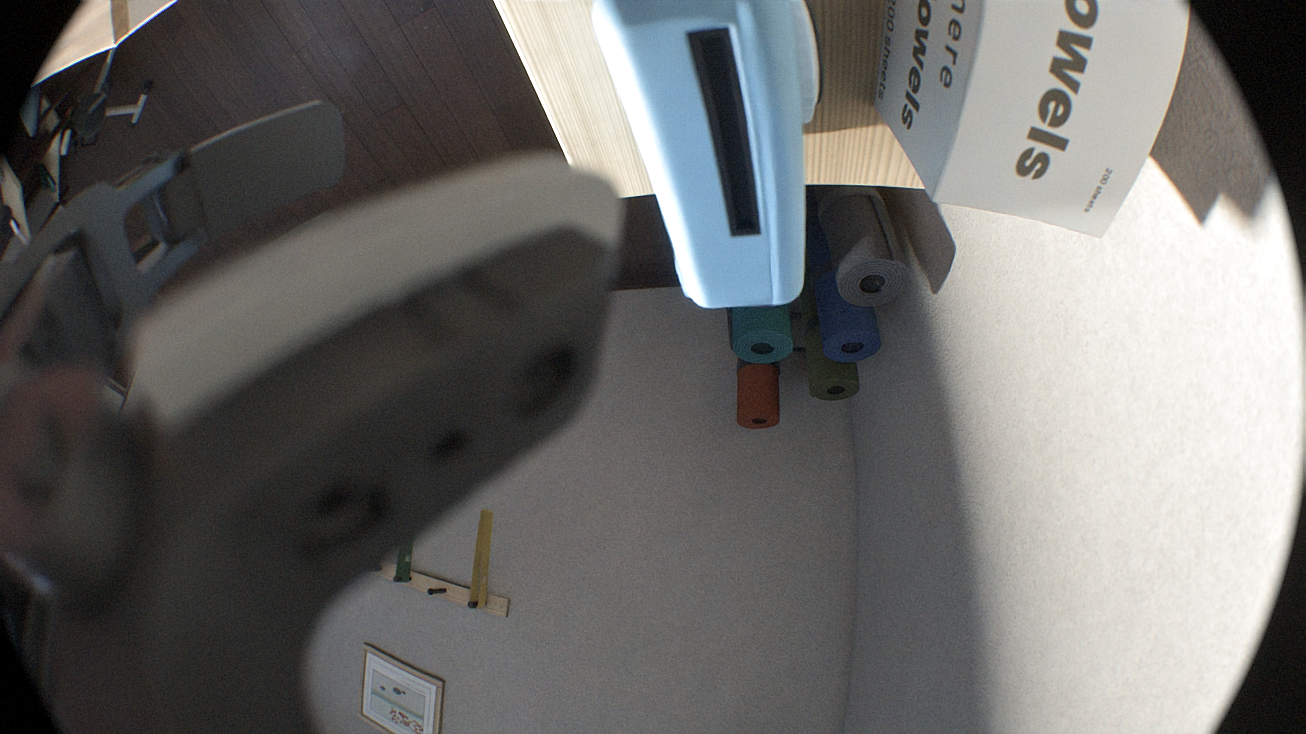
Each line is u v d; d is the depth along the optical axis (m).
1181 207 0.064
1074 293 0.204
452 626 1.078
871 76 0.145
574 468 1.228
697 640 0.923
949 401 0.477
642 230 1.291
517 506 1.216
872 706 0.573
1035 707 0.164
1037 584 0.230
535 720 0.896
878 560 0.741
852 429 1.063
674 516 1.090
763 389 0.932
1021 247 0.276
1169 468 0.096
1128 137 0.052
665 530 1.079
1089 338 0.190
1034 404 0.276
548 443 1.289
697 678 0.875
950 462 0.466
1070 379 0.219
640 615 0.988
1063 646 0.163
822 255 0.674
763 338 0.643
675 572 1.020
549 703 0.916
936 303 0.507
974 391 0.404
